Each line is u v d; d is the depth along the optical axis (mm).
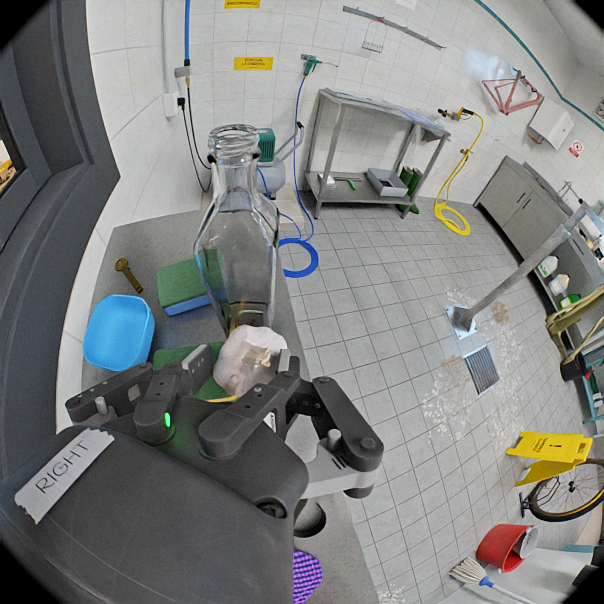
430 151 1759
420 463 933
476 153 1805
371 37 833
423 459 946
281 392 93
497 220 2231
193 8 469
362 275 1508
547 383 1289
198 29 602
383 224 1845
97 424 60
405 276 1576
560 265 1770
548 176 1632
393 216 1941
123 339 248
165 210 712
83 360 220
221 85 974
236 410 75
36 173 159
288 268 1438
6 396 71
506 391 1210
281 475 53
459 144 1697
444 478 887
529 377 1297
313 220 1714
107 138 273
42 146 152
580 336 1472
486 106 1284
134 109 357
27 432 83
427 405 1112
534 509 586
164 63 433
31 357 122
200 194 1511
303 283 1398
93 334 216
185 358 127
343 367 1168
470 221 2279
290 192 1736
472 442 1006
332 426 80
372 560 621
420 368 1226
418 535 700
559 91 865
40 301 150
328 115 1348
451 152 1784
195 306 294
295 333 306
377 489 849
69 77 105
